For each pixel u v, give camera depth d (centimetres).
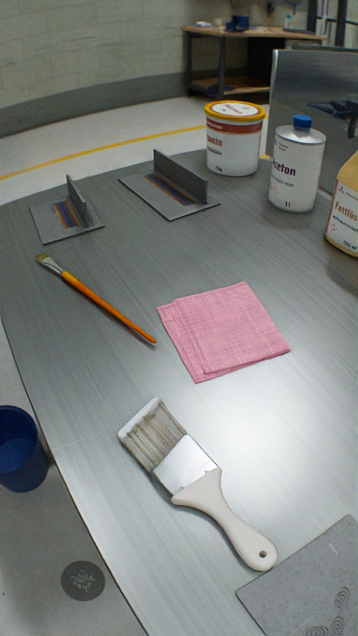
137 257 69.8
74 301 62.4
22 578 104.0
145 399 50.2
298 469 43.2
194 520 39.5
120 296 63.1
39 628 92.6
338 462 43.5
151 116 377.9
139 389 51.2
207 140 89.3
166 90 415.2
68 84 357.3
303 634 29.7
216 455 44.8
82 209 74.1
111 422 47.9
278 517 39.3
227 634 30.6
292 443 45.6
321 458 44.0
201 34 353.4
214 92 382.0
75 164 299.0
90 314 60.4
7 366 163.7
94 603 100.3
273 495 41.2
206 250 71.1
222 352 54.7
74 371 53.1
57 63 336.0
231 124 81.7
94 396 50.4
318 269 67.6
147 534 38.3
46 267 68.4
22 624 92.8
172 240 73.2
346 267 68.1
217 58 414.3
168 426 45.9
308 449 44.9
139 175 90.8
